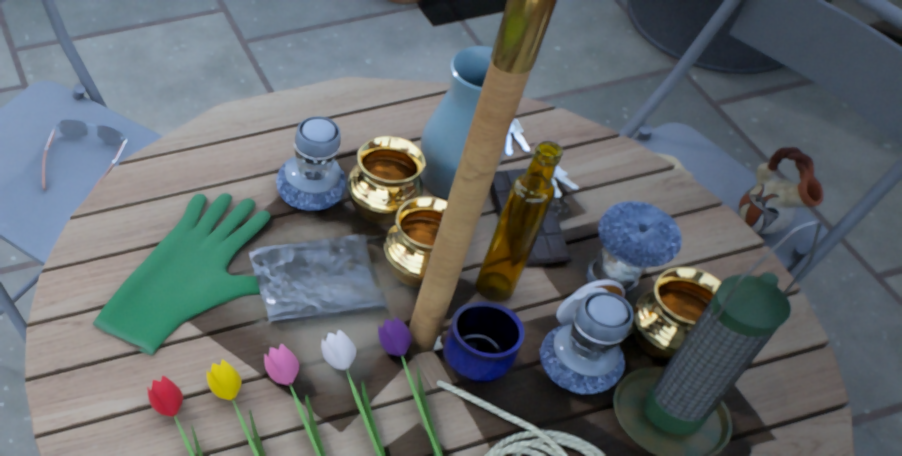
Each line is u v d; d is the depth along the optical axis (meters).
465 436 1.209
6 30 2.811
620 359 1.243
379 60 2.743
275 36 2.804
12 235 1.751
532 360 1.275
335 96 1.565
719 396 1.132
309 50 2.766
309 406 1.210
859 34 1.647
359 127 1.524
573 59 2.748
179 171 1.467
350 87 1.577
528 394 1.245
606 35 2.808
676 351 1.156
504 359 1.197
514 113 0.994
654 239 1.247
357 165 1.402
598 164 1.480
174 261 1.359
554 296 1.336
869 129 2.589
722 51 2.680
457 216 1.105
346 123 1.529
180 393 1.211
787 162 2.519
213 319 1.310
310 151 1.354
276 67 2.724
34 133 1.902
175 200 1.434
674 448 1.197
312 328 1.302
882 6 1.593
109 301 1.316
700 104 2.643
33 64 2.725
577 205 1.432
